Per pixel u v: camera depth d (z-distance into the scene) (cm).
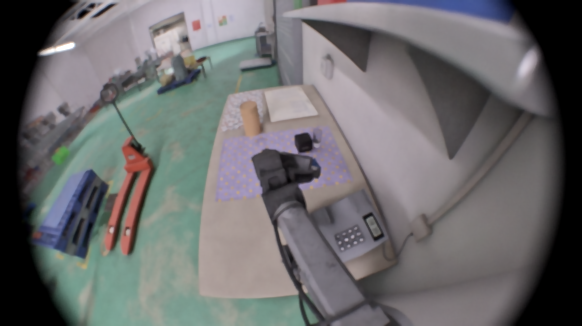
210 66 458.7
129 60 716.3
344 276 15.5
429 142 30.3
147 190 152.0
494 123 12.5
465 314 7.8
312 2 19.4
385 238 41.5
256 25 850.9
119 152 205.9
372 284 60.8
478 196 17.1
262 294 39.1
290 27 142.0
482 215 15.7
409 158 38.7
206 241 49.6
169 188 154.0
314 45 98.9
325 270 16.7
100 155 209.5
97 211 123.3
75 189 94.9
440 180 27.9
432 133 28.9
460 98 12.7
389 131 46.3
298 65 145.1
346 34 40.2
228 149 77.7
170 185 156.6
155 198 145.3
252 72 358.3
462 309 9.1
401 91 36.4
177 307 78.5
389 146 47.6
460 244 20.2
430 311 14.5
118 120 308.8
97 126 334.2
